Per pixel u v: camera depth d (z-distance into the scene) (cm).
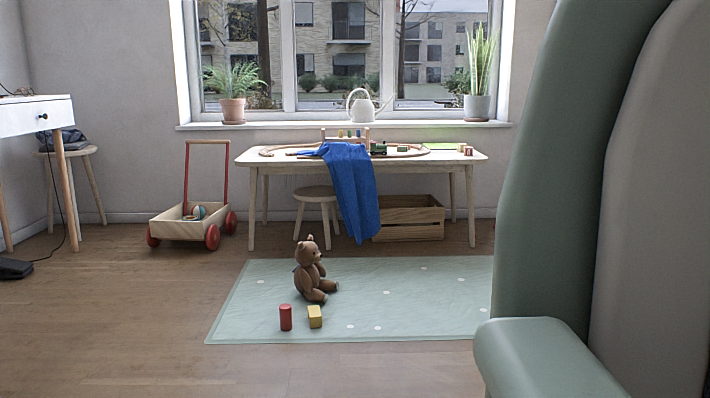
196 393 118.5
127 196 259.3
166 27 237.4
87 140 242.4
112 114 247.7
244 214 262.2
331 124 250.1
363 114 255.0
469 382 122.4
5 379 122.7
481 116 255.8
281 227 252.8
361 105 254.1
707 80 18.3
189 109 264.8
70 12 234.1
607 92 20.1
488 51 247.4
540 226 20.8
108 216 260.5
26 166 238.6
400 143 255.7
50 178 236.1
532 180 20.6
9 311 160.1
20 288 178.4
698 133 18.6
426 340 142.5
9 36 225.2
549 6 239.5
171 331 148.2
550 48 20.2
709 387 19.9
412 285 179.5
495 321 17.9
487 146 257.3
